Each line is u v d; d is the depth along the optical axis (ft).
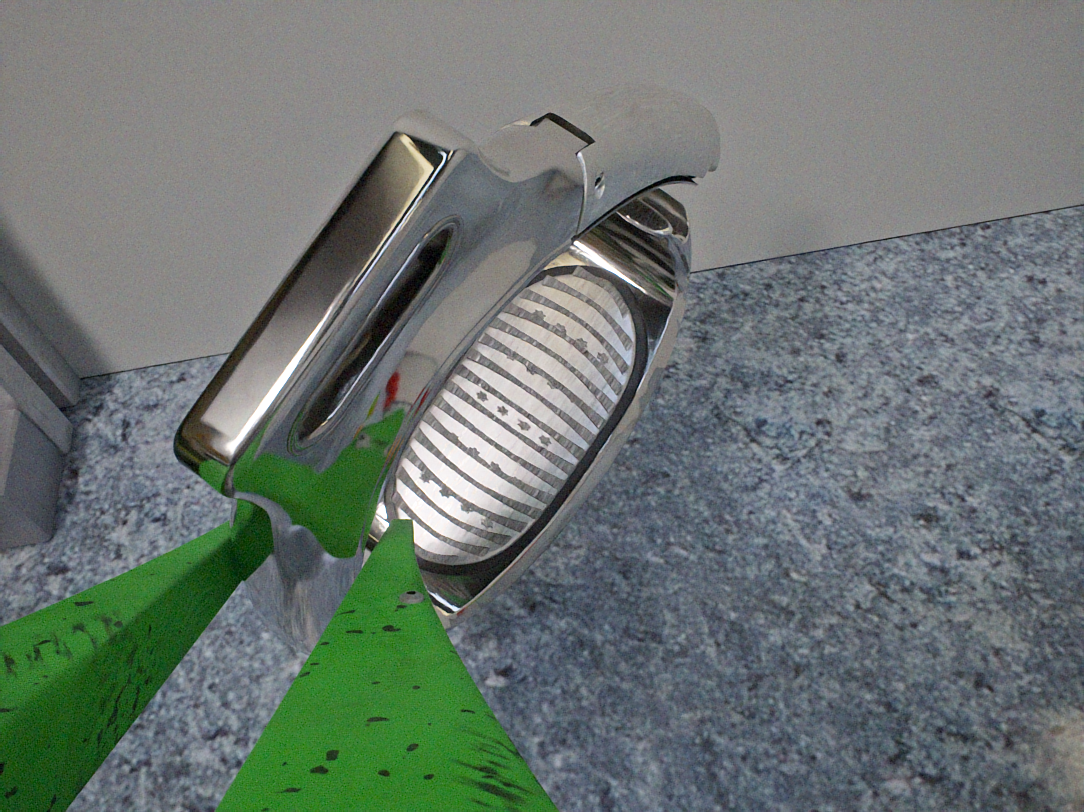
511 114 1.054
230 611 1.079
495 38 0.972
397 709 0.295
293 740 0.275
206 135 1.011
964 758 0.926
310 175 1.077
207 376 1.286
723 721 0.964
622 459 1.157
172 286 1.185
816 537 1.076
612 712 0.978
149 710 1.018
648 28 0.992
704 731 0.960
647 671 1.001
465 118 1.048
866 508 1.093
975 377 1.188
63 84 0.935
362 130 1.039
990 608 1.012
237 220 1.114
